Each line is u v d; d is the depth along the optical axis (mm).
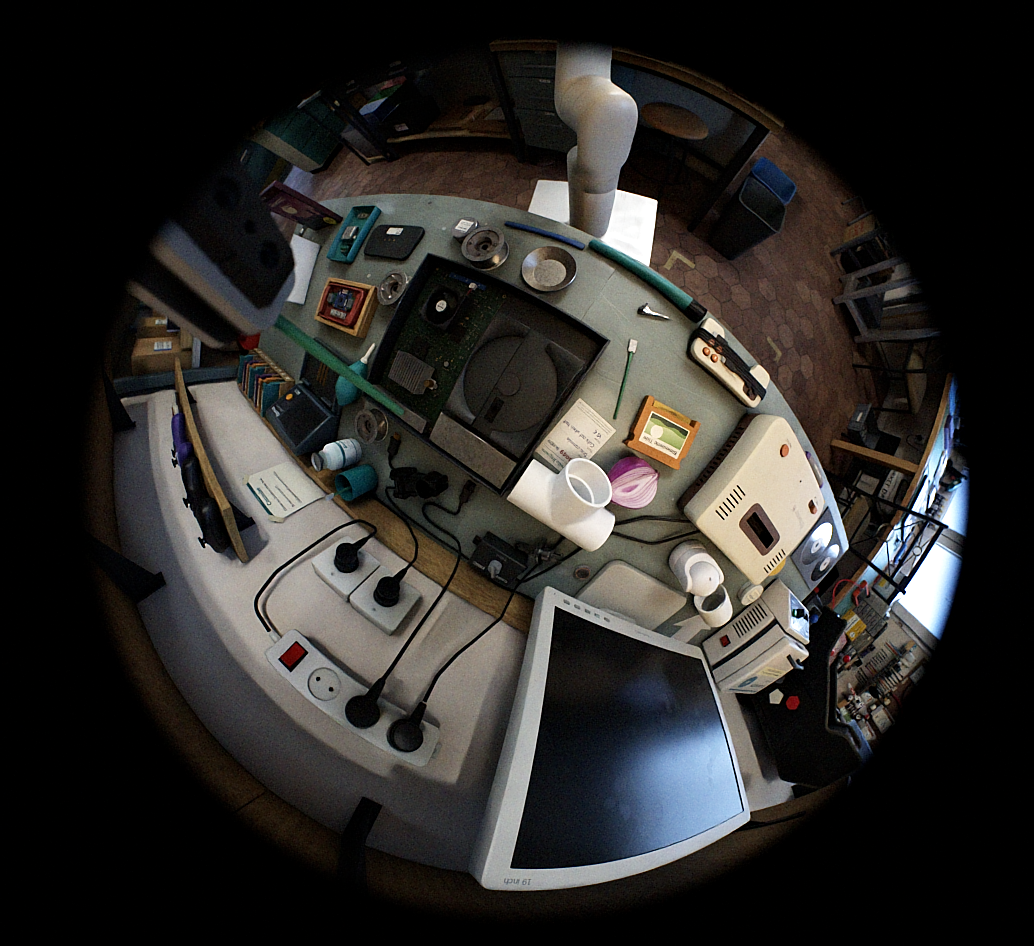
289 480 334
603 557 367
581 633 266
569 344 261
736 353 197
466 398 280
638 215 271
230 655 88
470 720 212
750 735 250
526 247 225
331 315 286
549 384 255
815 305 477
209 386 271
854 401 553
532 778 92
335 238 220
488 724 216
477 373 266
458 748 169
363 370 309
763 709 271
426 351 293
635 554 354
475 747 179
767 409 226
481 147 530
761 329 712
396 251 239
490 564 361
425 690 222
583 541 289
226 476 224
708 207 390
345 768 83
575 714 160
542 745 123
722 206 447
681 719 170
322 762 74
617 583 362
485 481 325
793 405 786
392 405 98
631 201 257
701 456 279
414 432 316
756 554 239
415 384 284
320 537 308
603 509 295
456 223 205
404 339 293
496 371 261
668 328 231
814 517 193
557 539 372
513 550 382
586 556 373
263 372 341
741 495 221
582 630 271
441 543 428
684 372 247
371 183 666
